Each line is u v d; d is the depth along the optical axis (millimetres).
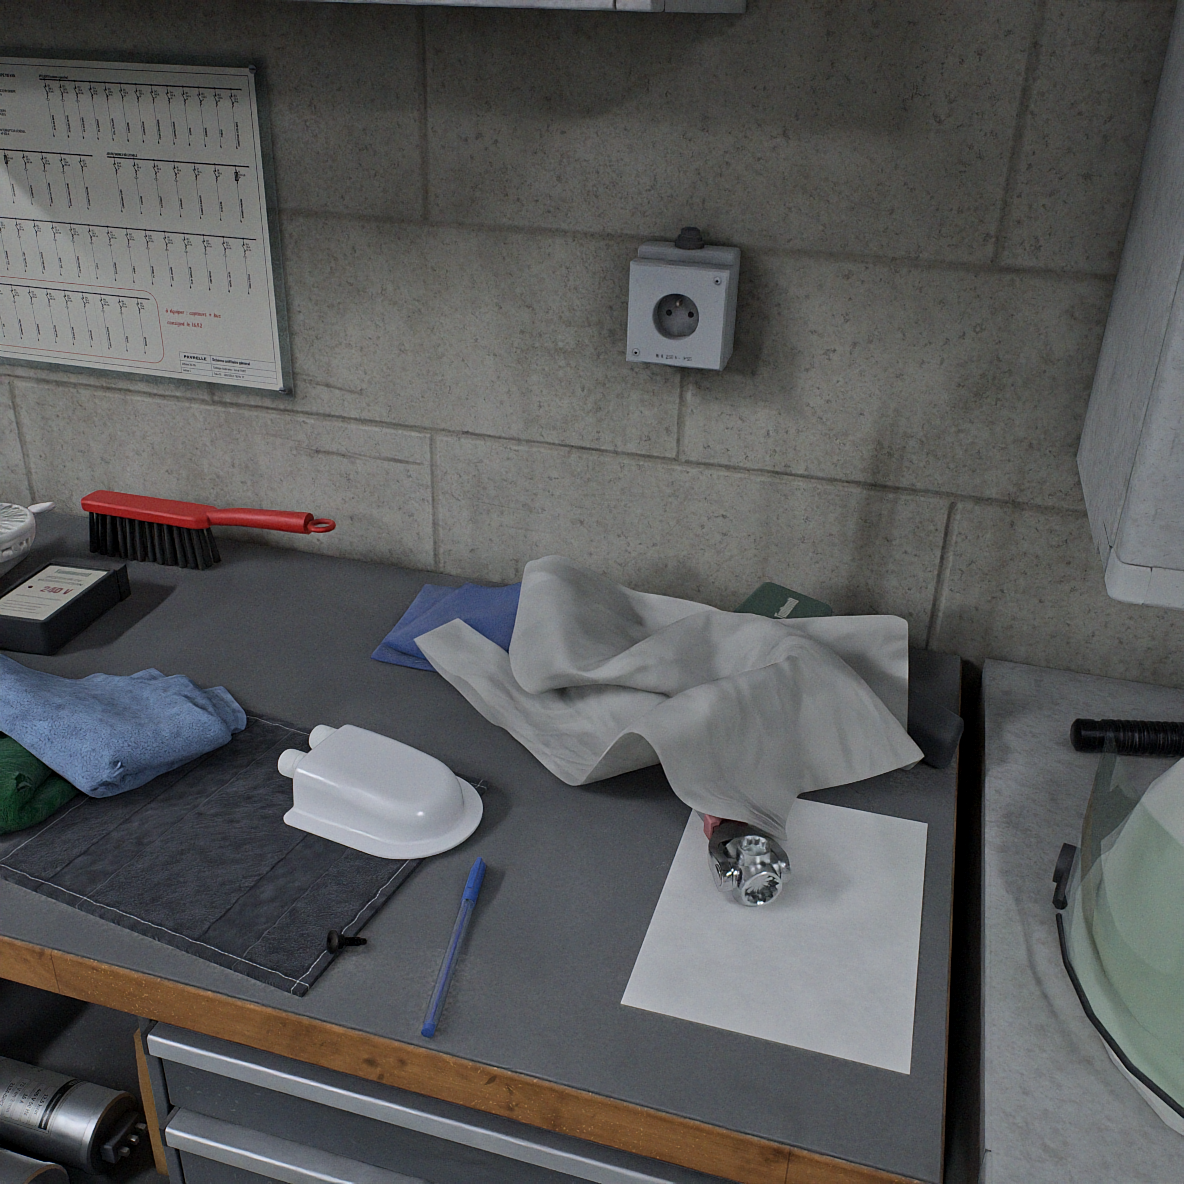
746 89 949
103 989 731
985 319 970
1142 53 862
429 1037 673
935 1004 707
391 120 1044
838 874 810
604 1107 645
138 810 848
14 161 1163
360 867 798
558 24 970
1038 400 985
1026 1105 643
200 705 930
